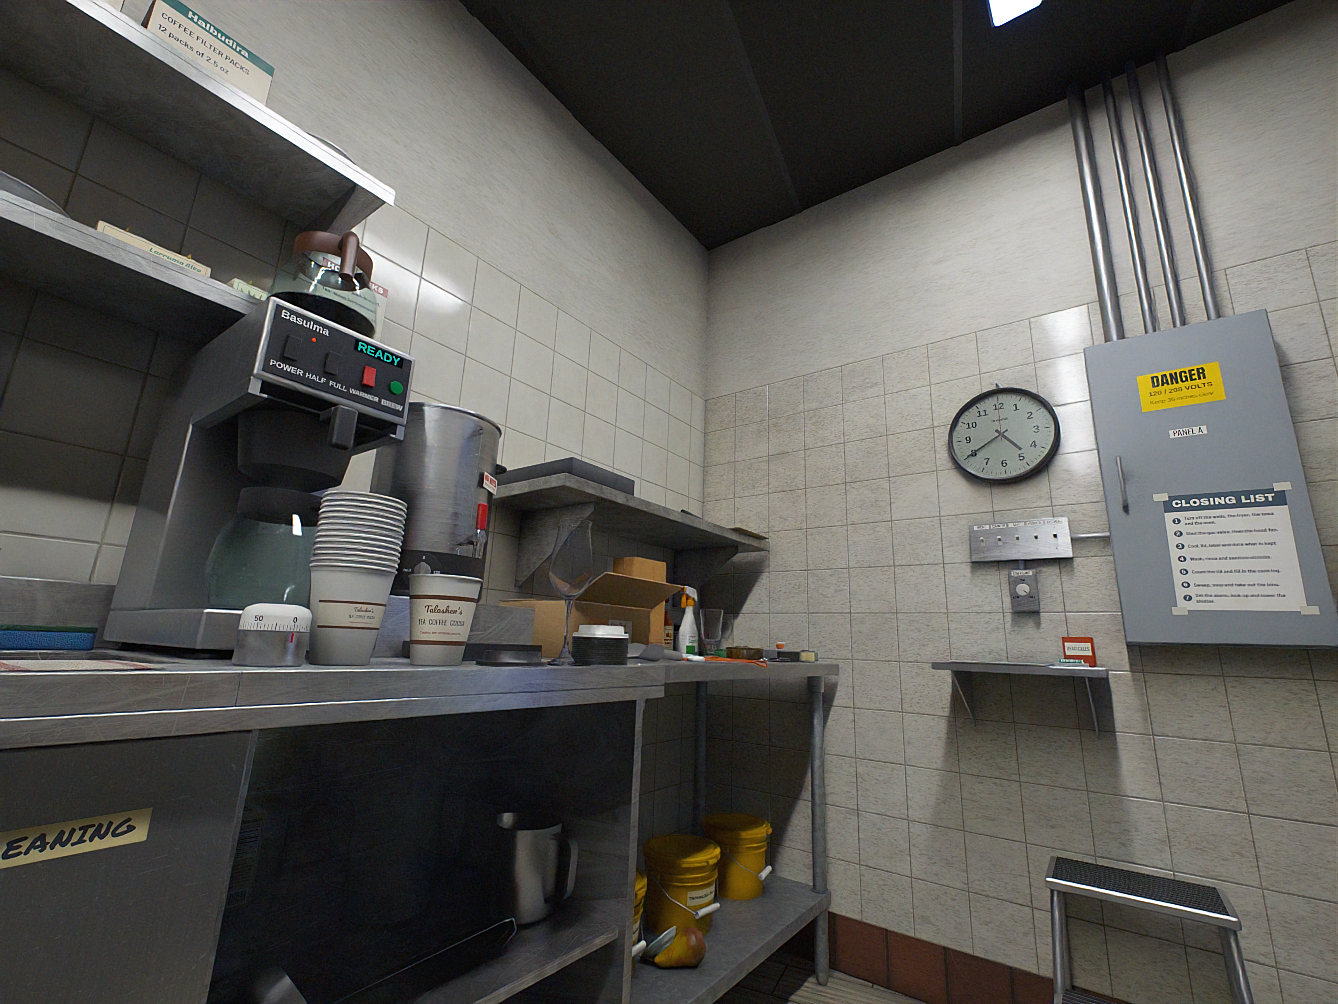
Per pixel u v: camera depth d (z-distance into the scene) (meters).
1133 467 1.527
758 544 2.108
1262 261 1.554
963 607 1.796
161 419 0.995
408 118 1.530
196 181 1.135
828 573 2.072
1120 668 1.547
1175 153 1.683
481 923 0.921
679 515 1.732
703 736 2.103
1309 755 1.321
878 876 1.777
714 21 1.742
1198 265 1.595
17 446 0.906
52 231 0.774
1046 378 1.796
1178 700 1.468
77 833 0.444
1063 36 1.748
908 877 1.730
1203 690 1.445
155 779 0.483
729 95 1.972
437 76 1.619
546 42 1.821
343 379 0.848
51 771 0.437
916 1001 1.645
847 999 1.642
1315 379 1.446
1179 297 1.610
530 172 1.866
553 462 1.445
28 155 0.952
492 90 1.776
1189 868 1.394
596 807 1.000
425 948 0.841
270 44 1.274
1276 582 1.327
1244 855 1.347
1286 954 1.280
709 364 2.598
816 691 1.884
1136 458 1.527
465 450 1.134
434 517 1.078
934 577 1.863
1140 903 1.251
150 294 0.940
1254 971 1.302
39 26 0.873
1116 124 1.787
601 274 2.093
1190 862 1.395
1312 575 1.297
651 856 1.503
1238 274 1.577
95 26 0.869
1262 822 1.342
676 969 1.310
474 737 1.221
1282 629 1.307
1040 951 1.521
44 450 0.928
